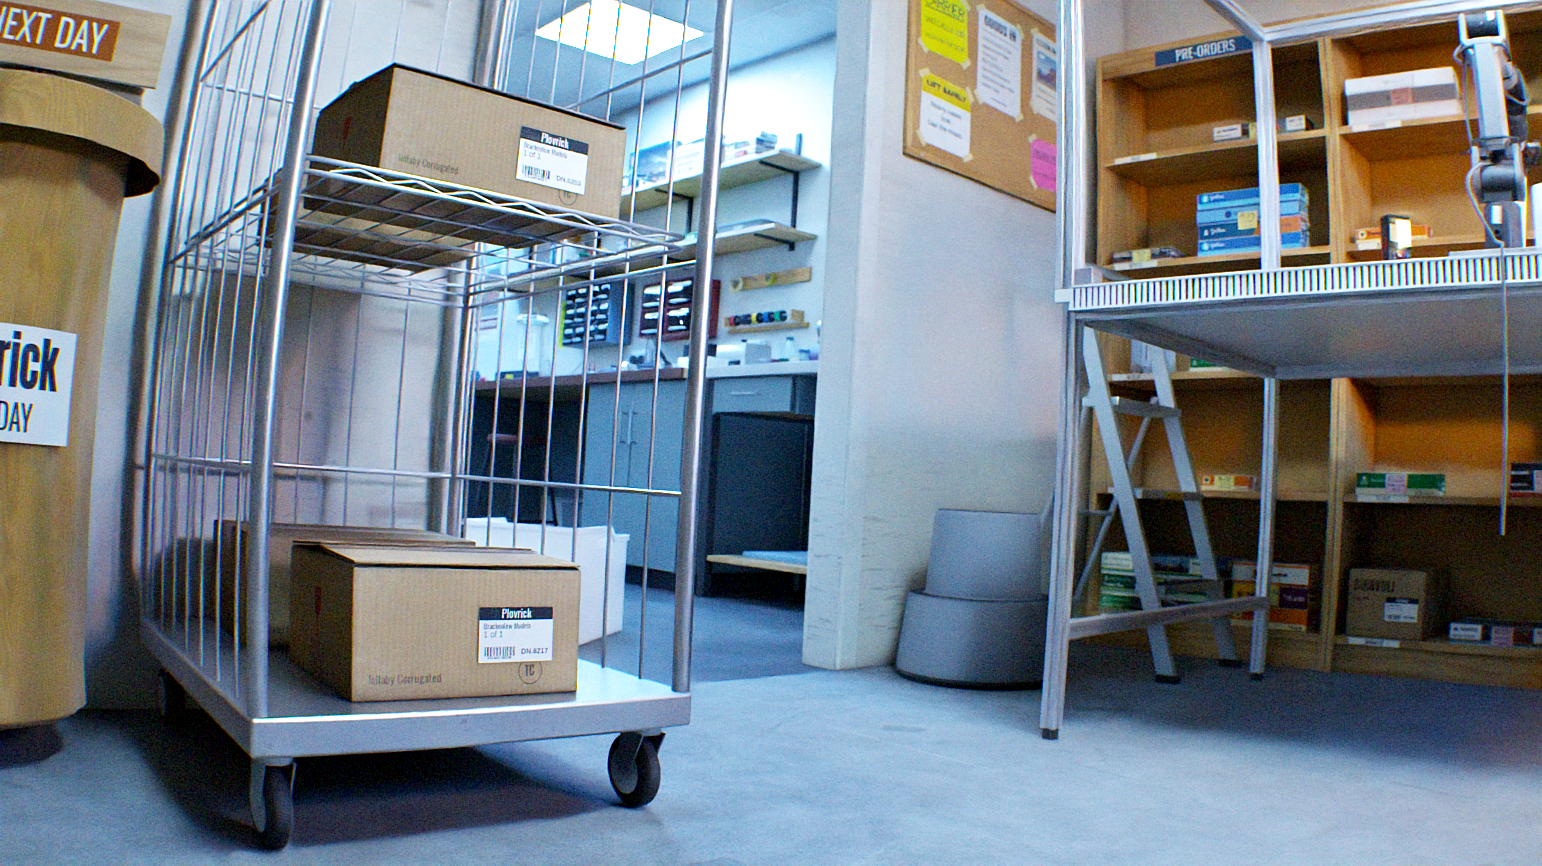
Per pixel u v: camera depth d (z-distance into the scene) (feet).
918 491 9.367
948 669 8.058
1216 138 10.183
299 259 5.413
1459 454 9.064
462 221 4.527
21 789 3.368
